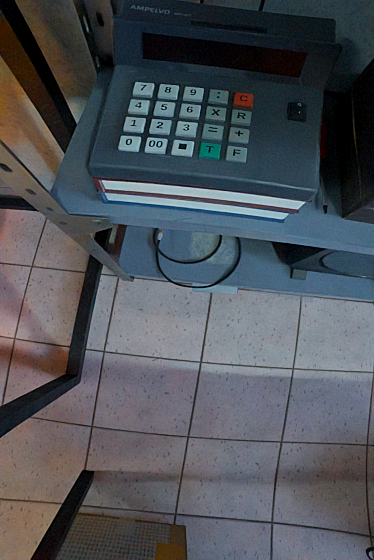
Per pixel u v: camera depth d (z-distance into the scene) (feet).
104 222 1.126
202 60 0.782
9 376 2.782
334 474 2.684
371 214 1.016
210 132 0.792
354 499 2.640
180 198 0.978
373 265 2.170
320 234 1.095
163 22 0.732
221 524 2.541
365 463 2.720
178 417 2.771
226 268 2.667
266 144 0.809
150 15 0.782
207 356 2.926
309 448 2.737
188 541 2.499
